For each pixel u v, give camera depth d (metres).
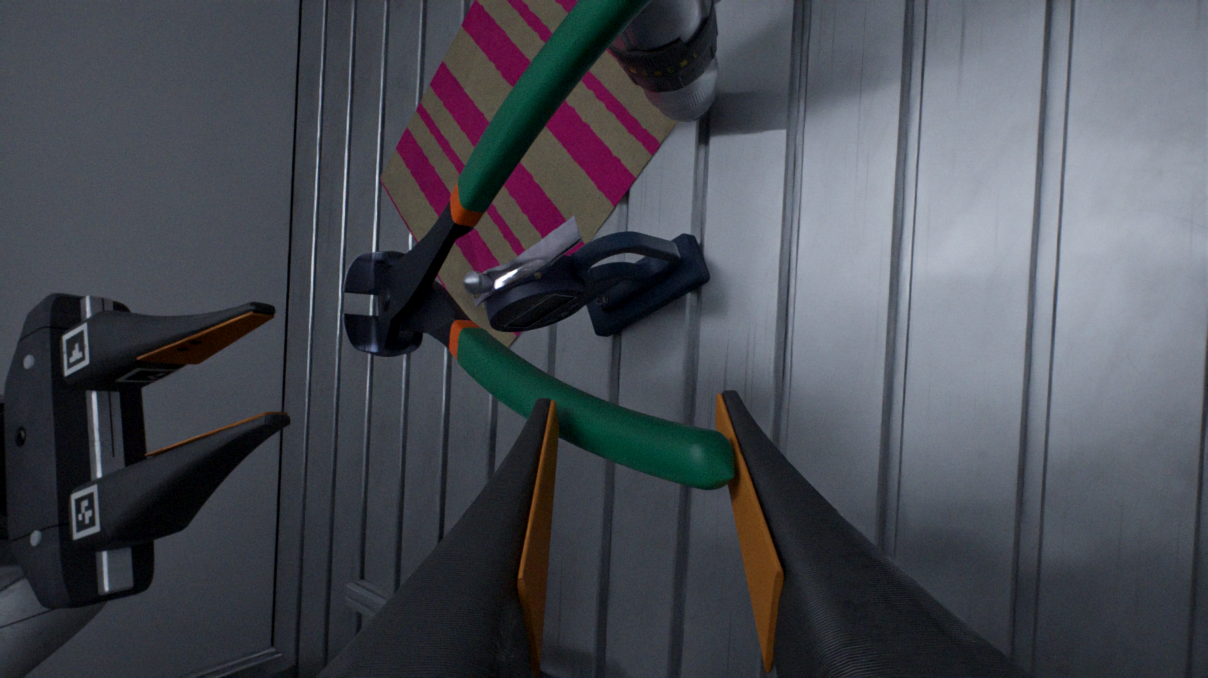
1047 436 0.292
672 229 0.420
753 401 0.382
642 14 0.280
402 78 0.616
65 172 0.591
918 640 0.075
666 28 0.292
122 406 0.273
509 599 0.089
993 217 0.307
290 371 0.744
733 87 0.394
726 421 0.129
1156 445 0.268
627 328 0.441
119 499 0.229
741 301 0.388
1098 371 0.280
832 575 0.086
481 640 0.080
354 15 0.678
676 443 0.117
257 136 0.720
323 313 0.700
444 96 0.572
